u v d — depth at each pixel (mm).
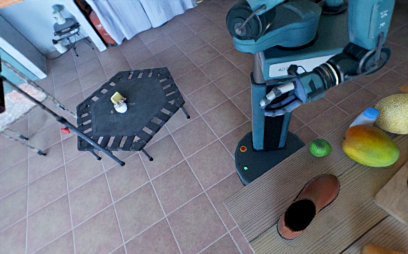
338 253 559
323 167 696
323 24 608
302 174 695
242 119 1934
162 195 1652
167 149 1896
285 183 689
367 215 596
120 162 1832
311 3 547
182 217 1526
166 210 1578
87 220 1649
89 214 1675
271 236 609
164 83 2033
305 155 731
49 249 1576
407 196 590
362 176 657
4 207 1865
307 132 1734
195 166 1746
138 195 1690
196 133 1939
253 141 1393
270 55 572
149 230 1516
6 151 2270
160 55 2795
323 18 625
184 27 3109
